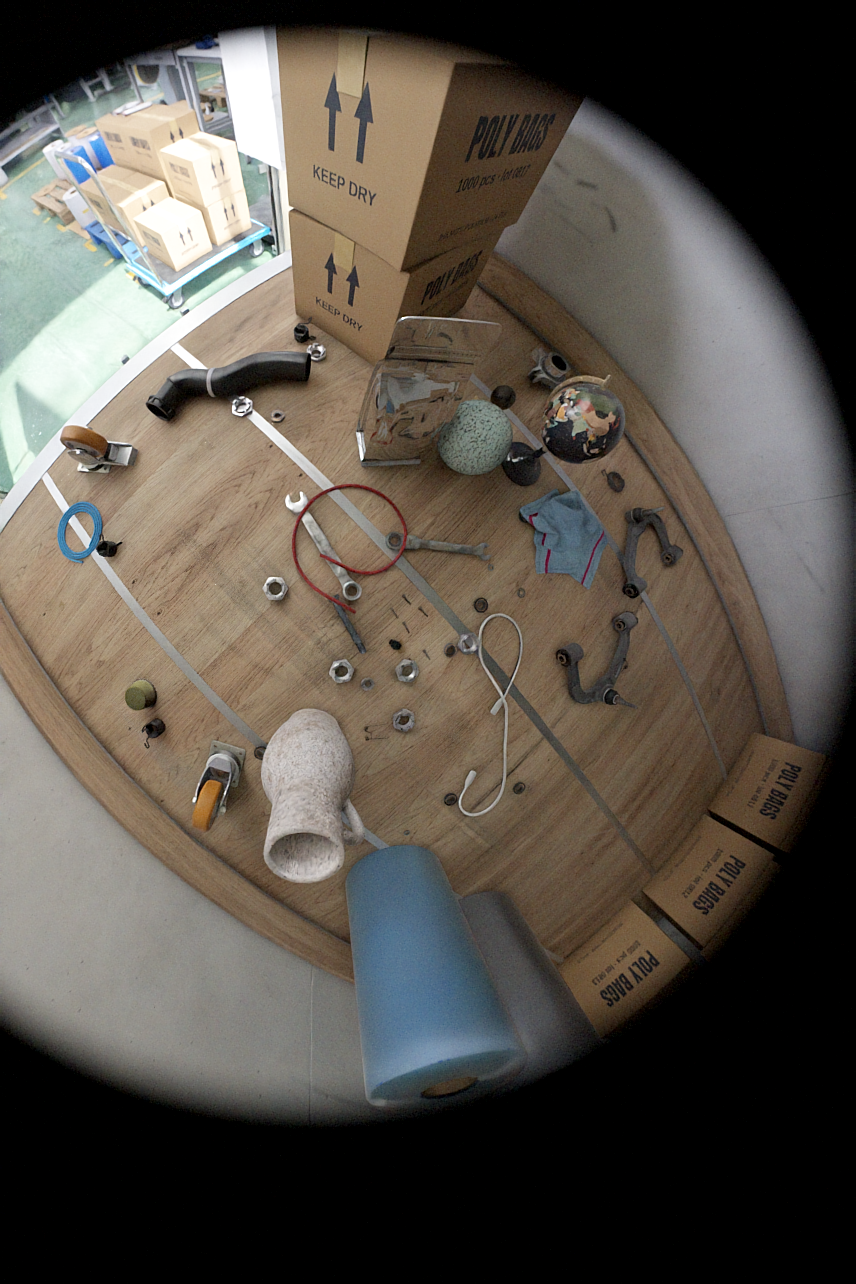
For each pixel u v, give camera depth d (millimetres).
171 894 391
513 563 568
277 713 556
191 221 1047
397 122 156
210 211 1052
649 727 550
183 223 1031
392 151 188
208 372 517
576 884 530
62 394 1435
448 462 501
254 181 1522
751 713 546
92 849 358
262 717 556
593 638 561
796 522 297
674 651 557
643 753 547
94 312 1462
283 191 991
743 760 517
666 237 230
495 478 575
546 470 576
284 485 574
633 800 540
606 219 280
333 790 326
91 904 283
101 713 555
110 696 557
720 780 536
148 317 1454
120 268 1480
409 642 562
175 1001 232
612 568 567
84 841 359
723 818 469
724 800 498
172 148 782
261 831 545
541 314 530
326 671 560
